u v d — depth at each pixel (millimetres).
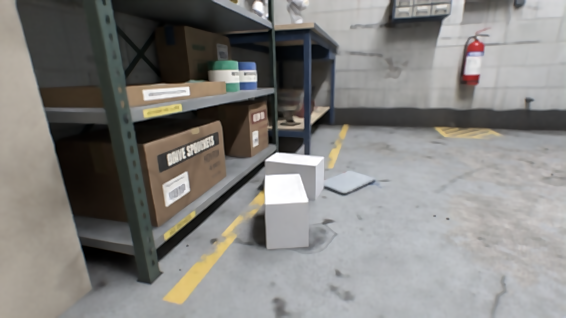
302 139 2500
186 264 865
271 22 1648
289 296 731
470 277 785
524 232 997
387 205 1222
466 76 2596
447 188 1386
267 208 884
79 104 765
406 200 1266
